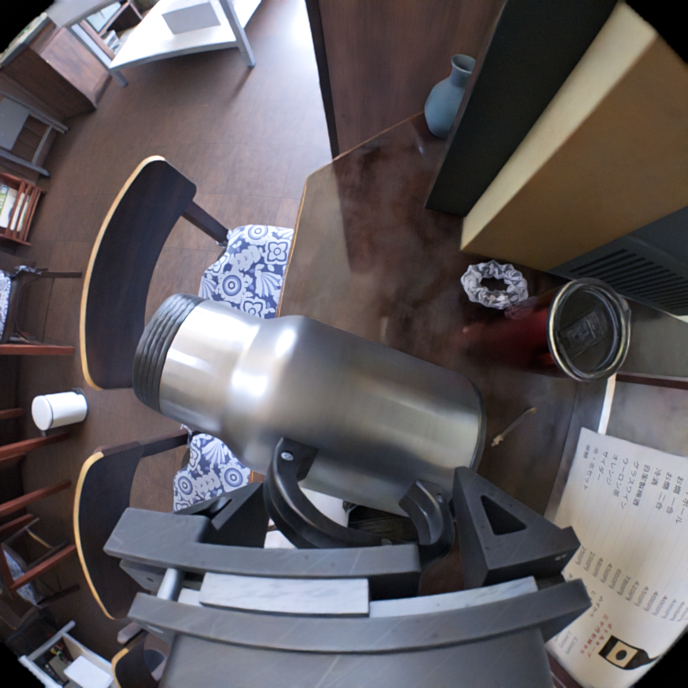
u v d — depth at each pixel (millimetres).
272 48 1414
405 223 401
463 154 262
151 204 491
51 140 1507
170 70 1463
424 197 400
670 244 256
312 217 410
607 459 289
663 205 162
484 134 225
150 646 1417
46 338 1483
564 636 240
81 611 1465
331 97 477
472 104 195
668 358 366
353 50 358
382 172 404
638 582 187
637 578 190
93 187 1477
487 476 388
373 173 405
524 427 385
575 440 358
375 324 402
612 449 286
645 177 146
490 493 100
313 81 1390
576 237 272
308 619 51
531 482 383
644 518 215
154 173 454
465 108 202
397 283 401
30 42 608
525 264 390
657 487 213
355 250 405
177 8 1016
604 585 228
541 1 85
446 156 273
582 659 193
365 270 404
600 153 149
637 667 109
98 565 459
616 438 284
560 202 224
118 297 498
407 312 399
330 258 407
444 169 296
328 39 341
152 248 546
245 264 709
